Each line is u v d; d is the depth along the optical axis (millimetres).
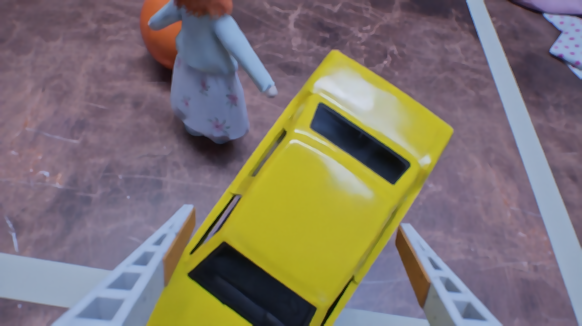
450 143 312
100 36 333
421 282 123
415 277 128
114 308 99
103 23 345
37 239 220
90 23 342
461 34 415
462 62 384
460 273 243
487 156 309
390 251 246
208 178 260
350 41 379
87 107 284
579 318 235
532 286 244
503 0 477
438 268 125
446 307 106
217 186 258
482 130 327
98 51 322
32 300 200
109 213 235
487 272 246
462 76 369
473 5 458
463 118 333
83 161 255
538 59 406
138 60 322
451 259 248
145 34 274
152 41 272
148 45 279
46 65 304
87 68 308
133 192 246
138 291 101
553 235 270
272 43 360
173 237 128
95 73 306
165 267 118
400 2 439
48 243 219
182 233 135
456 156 304
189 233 145
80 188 243
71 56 314
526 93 367
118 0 369
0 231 220
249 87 320
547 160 316
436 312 111
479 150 312
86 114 279
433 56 383
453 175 292
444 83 359
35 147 257
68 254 217
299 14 396
